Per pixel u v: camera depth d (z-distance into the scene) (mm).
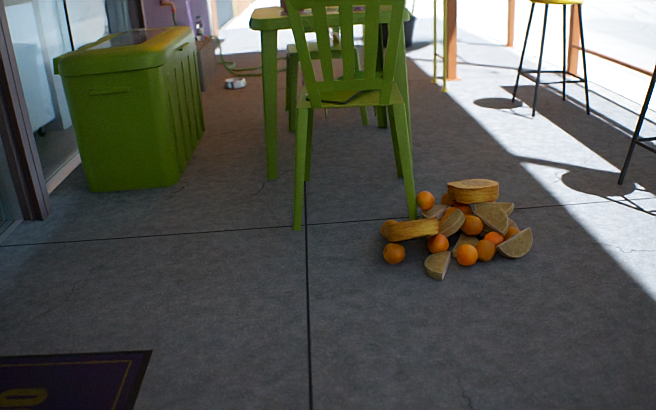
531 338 1453
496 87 4076
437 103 3704
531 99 3727
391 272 1799
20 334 1551
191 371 1397
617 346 1394
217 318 1608
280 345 1485
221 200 2392
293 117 3237
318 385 1337
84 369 1400
